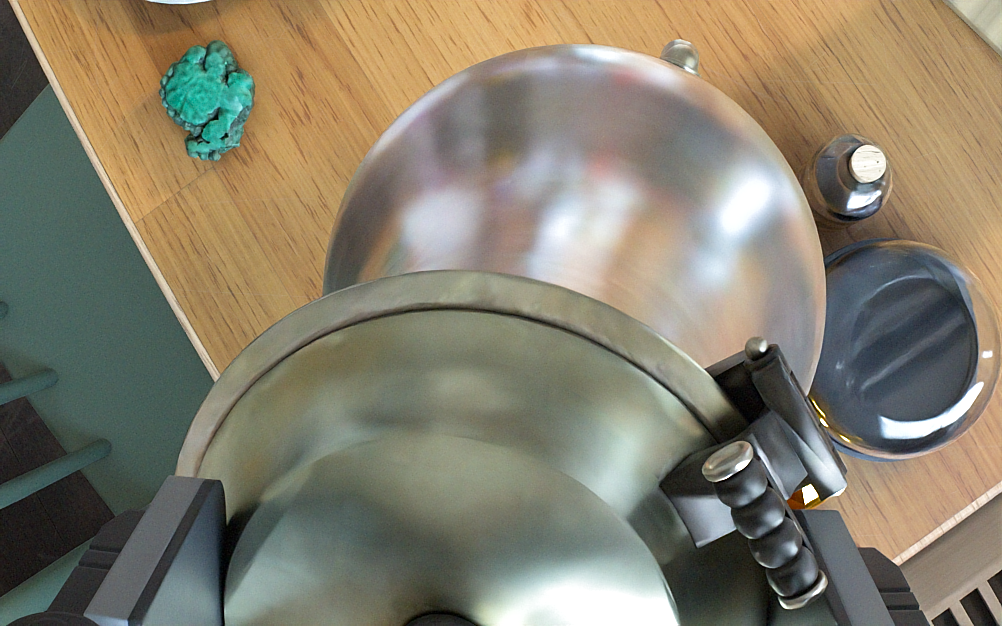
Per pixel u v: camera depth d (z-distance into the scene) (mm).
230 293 603
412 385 142
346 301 151
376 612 143
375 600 142
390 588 142
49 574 727
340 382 146
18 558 1373
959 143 572
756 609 149
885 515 565
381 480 138
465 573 140
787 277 265
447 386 142
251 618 146
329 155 602
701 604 142
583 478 135
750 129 280
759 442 139
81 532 1367
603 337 146
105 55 618
